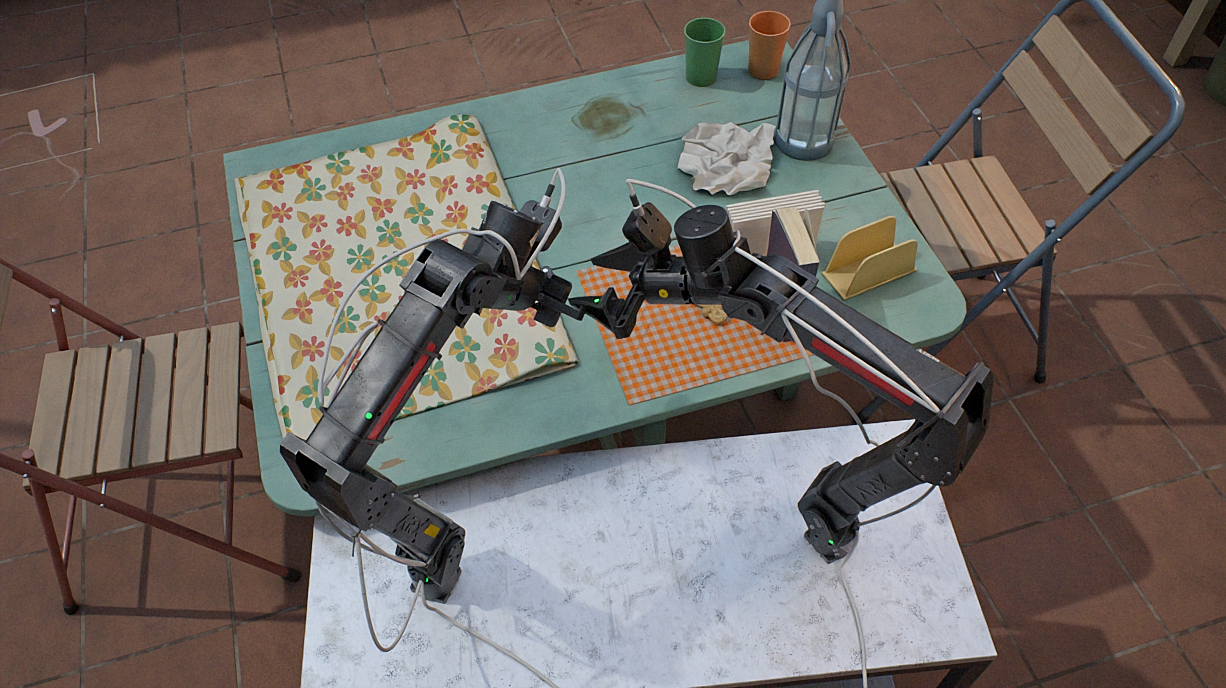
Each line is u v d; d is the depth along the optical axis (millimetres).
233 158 1779
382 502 1040
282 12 3299
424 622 1328
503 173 1738
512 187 1717
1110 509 2134
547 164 1749
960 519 2129
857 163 1730
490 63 3109
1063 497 2153
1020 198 2069
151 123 2977
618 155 1758
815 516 1280
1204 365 2352
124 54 3183
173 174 2840
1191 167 2751
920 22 3178
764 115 1812
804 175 1716
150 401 1815
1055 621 1989
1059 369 2356
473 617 1330
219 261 2633
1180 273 2524
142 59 3165
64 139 2942
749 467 1457
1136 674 1923
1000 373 2353
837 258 1557
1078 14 3180
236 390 1824
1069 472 2190
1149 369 2350
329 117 2973
